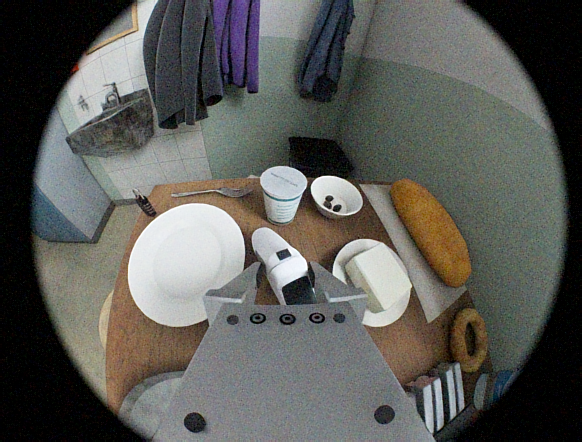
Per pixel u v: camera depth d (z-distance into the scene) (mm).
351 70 670
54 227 389
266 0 329
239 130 872
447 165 342
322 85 664
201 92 479
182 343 142
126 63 319
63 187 383
